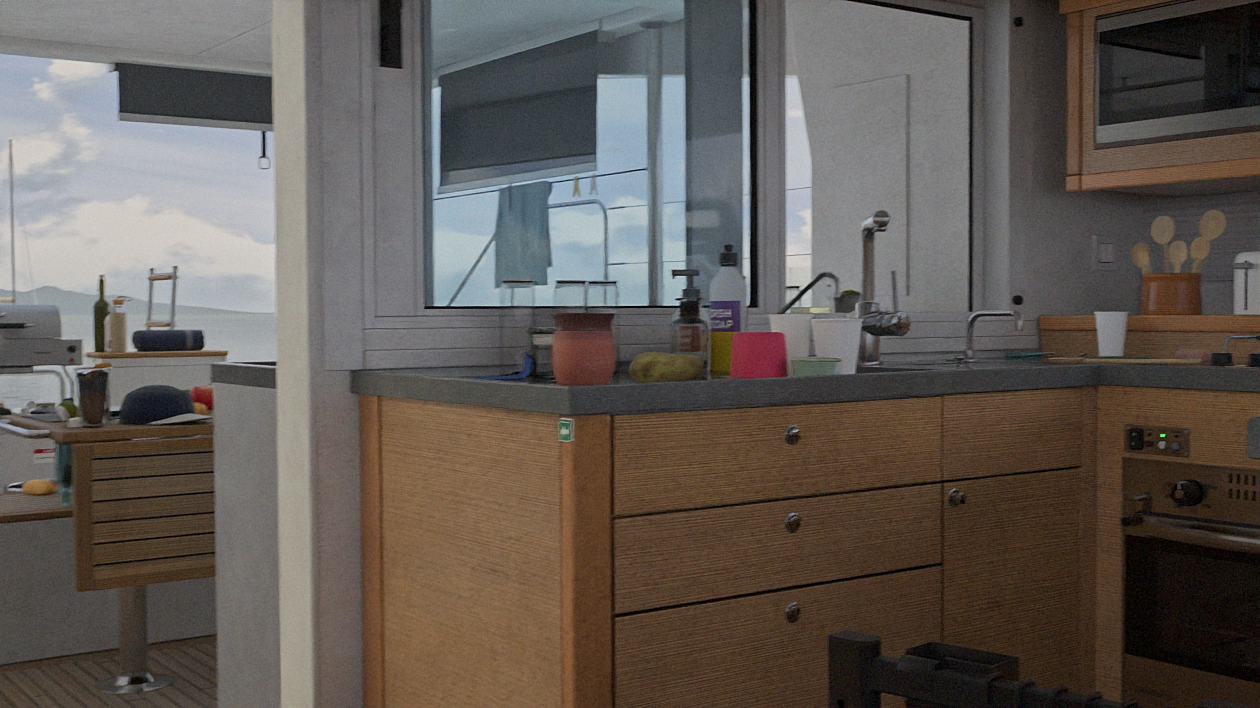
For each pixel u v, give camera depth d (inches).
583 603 68.50
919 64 134.36
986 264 124.10
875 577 80.10
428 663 80.89
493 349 92.37
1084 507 91.03
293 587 88.07
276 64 90.87
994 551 86.01
